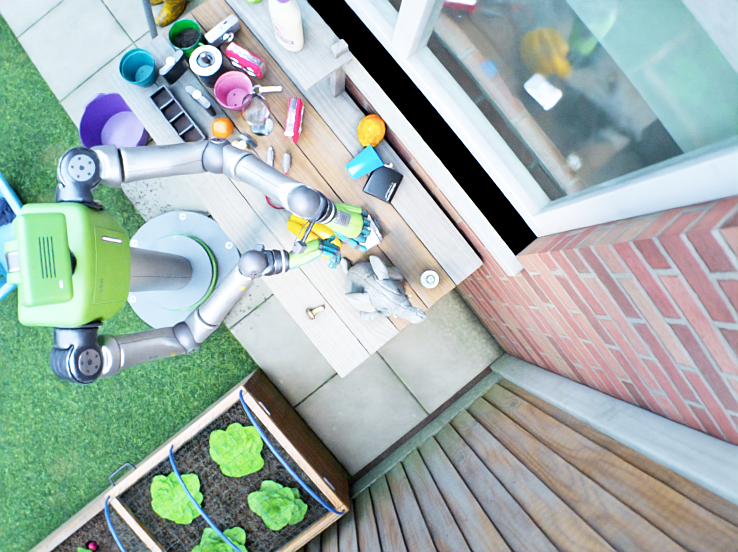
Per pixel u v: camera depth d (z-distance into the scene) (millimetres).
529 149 1529
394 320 1755
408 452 2451
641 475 1239
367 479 2492
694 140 891
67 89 2493
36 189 2470
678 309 915
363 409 2584
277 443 1987
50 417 2449
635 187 942
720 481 988
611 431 1443
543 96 2057
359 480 2551
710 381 977
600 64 2083
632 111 2090
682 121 886
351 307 1744
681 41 764
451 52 1517
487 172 1511
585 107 2072
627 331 1181
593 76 2079
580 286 1249
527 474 1615
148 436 2491
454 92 1453
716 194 762
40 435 2441
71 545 2053
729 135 809
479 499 1696
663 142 2098
